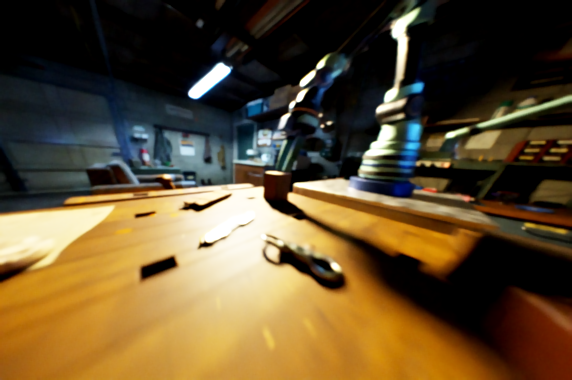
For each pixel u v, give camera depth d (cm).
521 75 101.6
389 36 106.0
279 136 266.3
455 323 9.6
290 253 14.6
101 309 9.0
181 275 11.8
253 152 298.3
